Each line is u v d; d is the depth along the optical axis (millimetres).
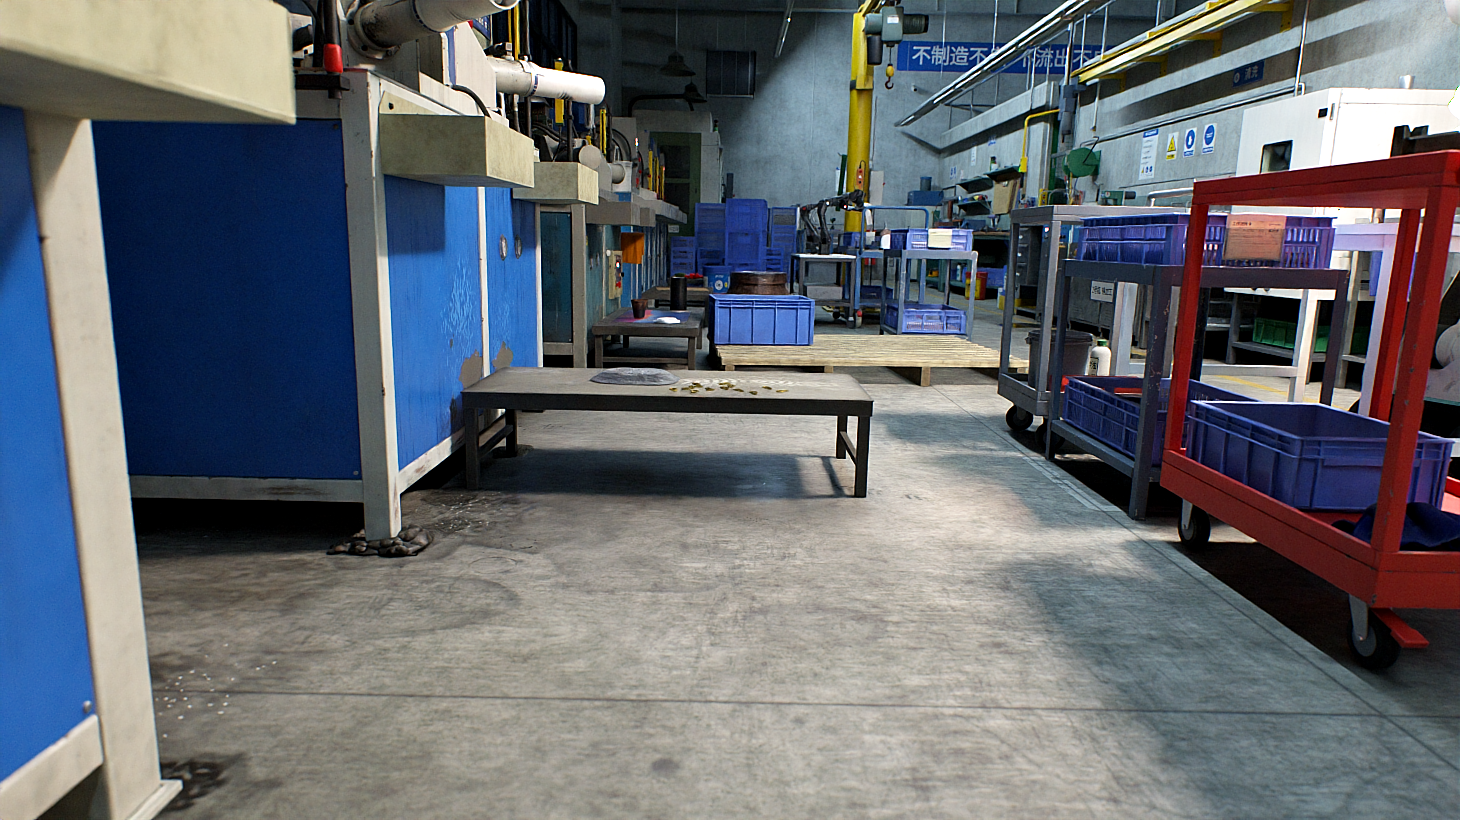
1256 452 1844
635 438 3125
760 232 9723
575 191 3015
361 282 1883
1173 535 2195
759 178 16294
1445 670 1514
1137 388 3010
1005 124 12339
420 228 2151
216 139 1837
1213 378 4882
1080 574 1921
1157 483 2677
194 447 1958
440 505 2309
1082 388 2760
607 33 14516
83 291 950
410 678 1411
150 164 1847
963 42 15848
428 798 1113
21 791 880
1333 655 1561
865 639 1584
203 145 1840
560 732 1267
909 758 1221
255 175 1851
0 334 848
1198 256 2029
